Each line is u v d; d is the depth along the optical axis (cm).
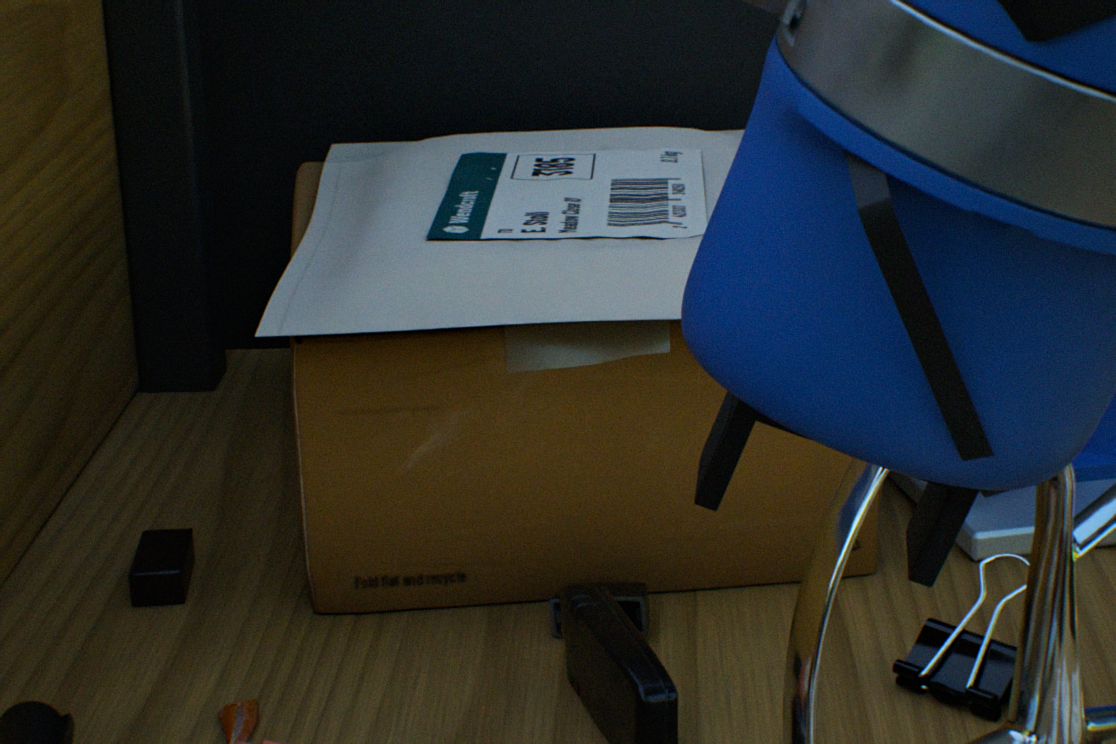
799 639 45.3
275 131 92.3
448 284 63.9
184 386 86.6
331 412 63.5
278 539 71.6
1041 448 36.3
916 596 65.7
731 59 90.6
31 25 72.6
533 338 63.4
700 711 59.0
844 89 33.2
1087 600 65.0
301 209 77.3
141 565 67.0
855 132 33.1
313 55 91.2
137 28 82.1
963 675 58.7
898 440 35.8
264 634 64.6
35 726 55.5
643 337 63.7
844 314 35.0
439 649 63.2
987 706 57.5
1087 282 34.5
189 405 85.1
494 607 65.9
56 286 75.0
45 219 73.8
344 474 64.2
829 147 34.0
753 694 59.8
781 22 35.4
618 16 90.2
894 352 35.0
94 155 80.4
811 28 33.9
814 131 33.9
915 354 35.0
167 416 83.9
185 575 67.2
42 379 73.1
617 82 91.1
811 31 33.9
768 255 35.5
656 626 64.2
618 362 63.9
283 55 91.3
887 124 32.7
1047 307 34.6
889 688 59.9
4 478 68.7
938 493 38.7
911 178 32.7
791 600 65.7
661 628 64.1
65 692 61.3
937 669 59.2
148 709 60.1
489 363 63.5
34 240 72.5
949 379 34.7
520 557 65.5
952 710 58.5
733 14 90.0
